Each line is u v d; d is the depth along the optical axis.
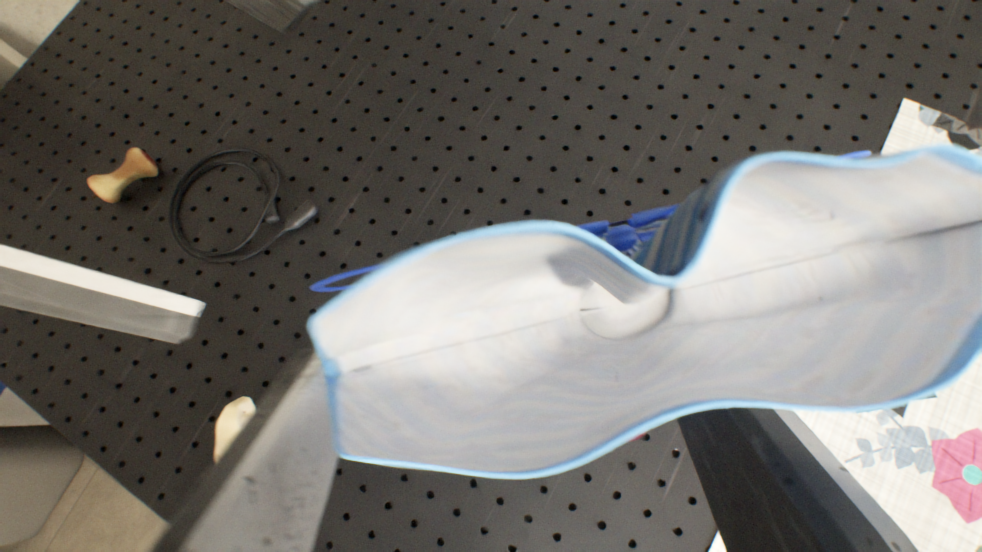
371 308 0.089
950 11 0.467
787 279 0.108
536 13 0.521
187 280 0.479
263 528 0.073
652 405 0.065
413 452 0.081
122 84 0.562
